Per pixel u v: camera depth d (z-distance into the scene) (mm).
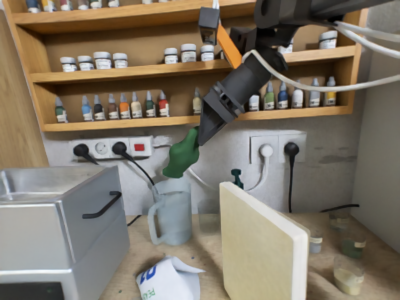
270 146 563
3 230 288
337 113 478
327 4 225
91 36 548
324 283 374
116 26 519
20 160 565
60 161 653
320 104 545
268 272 237
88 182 339
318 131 569
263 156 588
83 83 580
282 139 572
